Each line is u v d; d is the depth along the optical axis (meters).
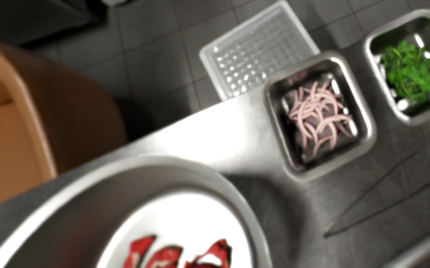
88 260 0.435
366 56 0.490
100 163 0.494
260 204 0.470
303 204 0.470
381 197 0.472
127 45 1.479
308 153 0.496
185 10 1.547
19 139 0.919
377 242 0.450
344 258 0.443
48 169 0.700
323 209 0.467
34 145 0.708
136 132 1.317
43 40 1.491
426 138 0.504
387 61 0.554
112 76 1.421
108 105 0.963
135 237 0.455
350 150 0.438
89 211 0.407
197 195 0.473
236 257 0.443
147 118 1.338
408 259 0.422
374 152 0.497
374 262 0.441
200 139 0.506
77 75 0.927
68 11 1.286
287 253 0.446
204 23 1.519
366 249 0.447
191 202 0.470
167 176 0.428
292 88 0.529
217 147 0.502
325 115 0.499
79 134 0.795
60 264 0.404
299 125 0.483
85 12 1.397
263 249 0.350
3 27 1.226
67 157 0.737
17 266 0.364
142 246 0.438
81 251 0.423
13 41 1.308
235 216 0.462
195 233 0.455
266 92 0.470
